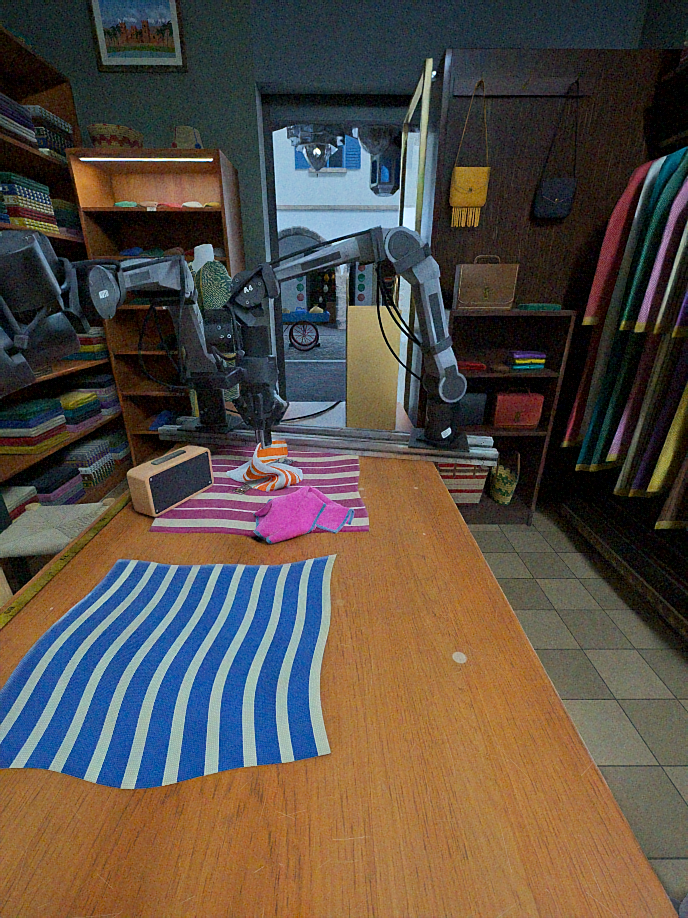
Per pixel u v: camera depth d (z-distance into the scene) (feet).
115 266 1.657
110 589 1.632
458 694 1.213
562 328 6.296
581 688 4.424
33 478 7.201
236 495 2.388
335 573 1.732
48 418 6.897
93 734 1.099
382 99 8.214
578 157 6.035
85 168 7.312
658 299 4.829
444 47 7.373
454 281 6.691
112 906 0.794
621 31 7.297
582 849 0.876
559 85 5.663
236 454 2.987
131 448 8.983
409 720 1.139
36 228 6.611
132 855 0.865
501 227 6.389
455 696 1.207
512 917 0.781
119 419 9.775
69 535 4.688
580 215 6.328
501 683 1.247
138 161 7.332
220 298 6.400
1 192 5.944
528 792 0.976
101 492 8.416
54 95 7.369
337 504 2.231
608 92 5.739
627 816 3.345
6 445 6.602
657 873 3.017
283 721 1.130
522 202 6.257
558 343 6.411
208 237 8.525
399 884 0.824
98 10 7.142
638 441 5.257
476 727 1.121
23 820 0.922
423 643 1.388
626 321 5.179
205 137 7.885
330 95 8.186
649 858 3.097
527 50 5.558
